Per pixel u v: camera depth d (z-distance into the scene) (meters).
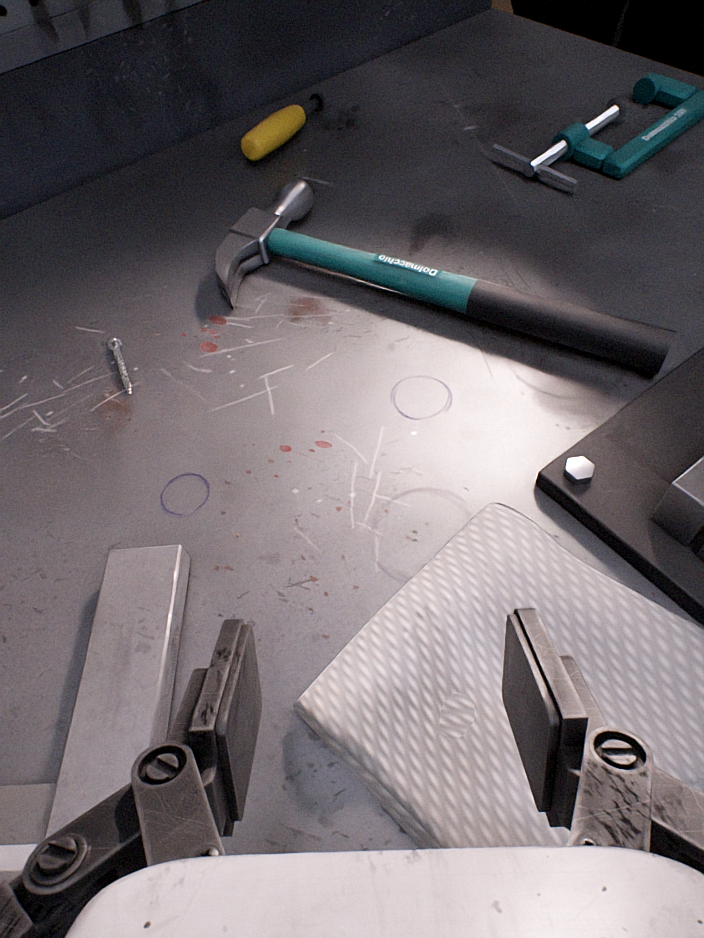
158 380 0.407
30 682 0.296
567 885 0.086
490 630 0.277
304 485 0.348
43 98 0.506
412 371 0.391
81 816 0.114
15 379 0.421
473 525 0.313
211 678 0.136
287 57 0.609
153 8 0.510
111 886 0.090
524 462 0.343
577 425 0.355
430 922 0.081
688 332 0.389
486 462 0.346
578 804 0.105
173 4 0.517
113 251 0.498
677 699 0.259
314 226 0.493
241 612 0.307
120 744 0.258
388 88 0.620
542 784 0.130
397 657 0.268
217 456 0.366
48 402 0.405
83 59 0.506
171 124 0.582
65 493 0.360
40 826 0.250
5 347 0.441
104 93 0.531
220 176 0.551
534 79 0.603
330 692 0.264
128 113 0.553
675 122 0.508
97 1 0.486
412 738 0.259
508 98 0.586
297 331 0.423
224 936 0.081
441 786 0.250
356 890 0.086
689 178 0.485
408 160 0.538
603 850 0.091
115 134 0.557
